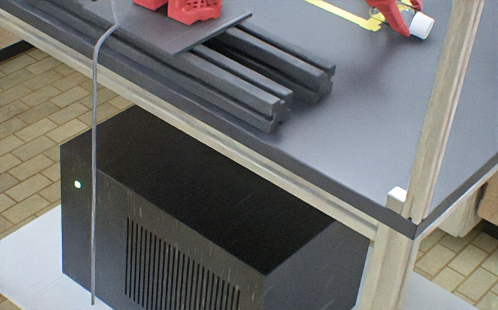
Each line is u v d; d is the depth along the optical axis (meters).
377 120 1.133
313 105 1.147
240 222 1.507
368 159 1.071
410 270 1.073
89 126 2.556
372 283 1.078
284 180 1.102
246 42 1.173
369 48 1.264
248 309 1.475
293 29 1.287
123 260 1.642
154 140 1.657
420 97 1.181
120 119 1.697
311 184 1.076
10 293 1.740
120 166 1.592
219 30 1.176
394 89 1.190
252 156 1.131
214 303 1.525
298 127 1.108
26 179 2.361
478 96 1.194
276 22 1.298
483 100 1.187
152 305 1.640
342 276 1.666
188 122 1.175
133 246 1.605
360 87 1.187
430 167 0.946
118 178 1.567
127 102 2.660
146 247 1.582
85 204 1.647
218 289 1.503
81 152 1.613
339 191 1.039
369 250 1.912
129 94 1.219
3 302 2.035
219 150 1.152
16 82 2.691
